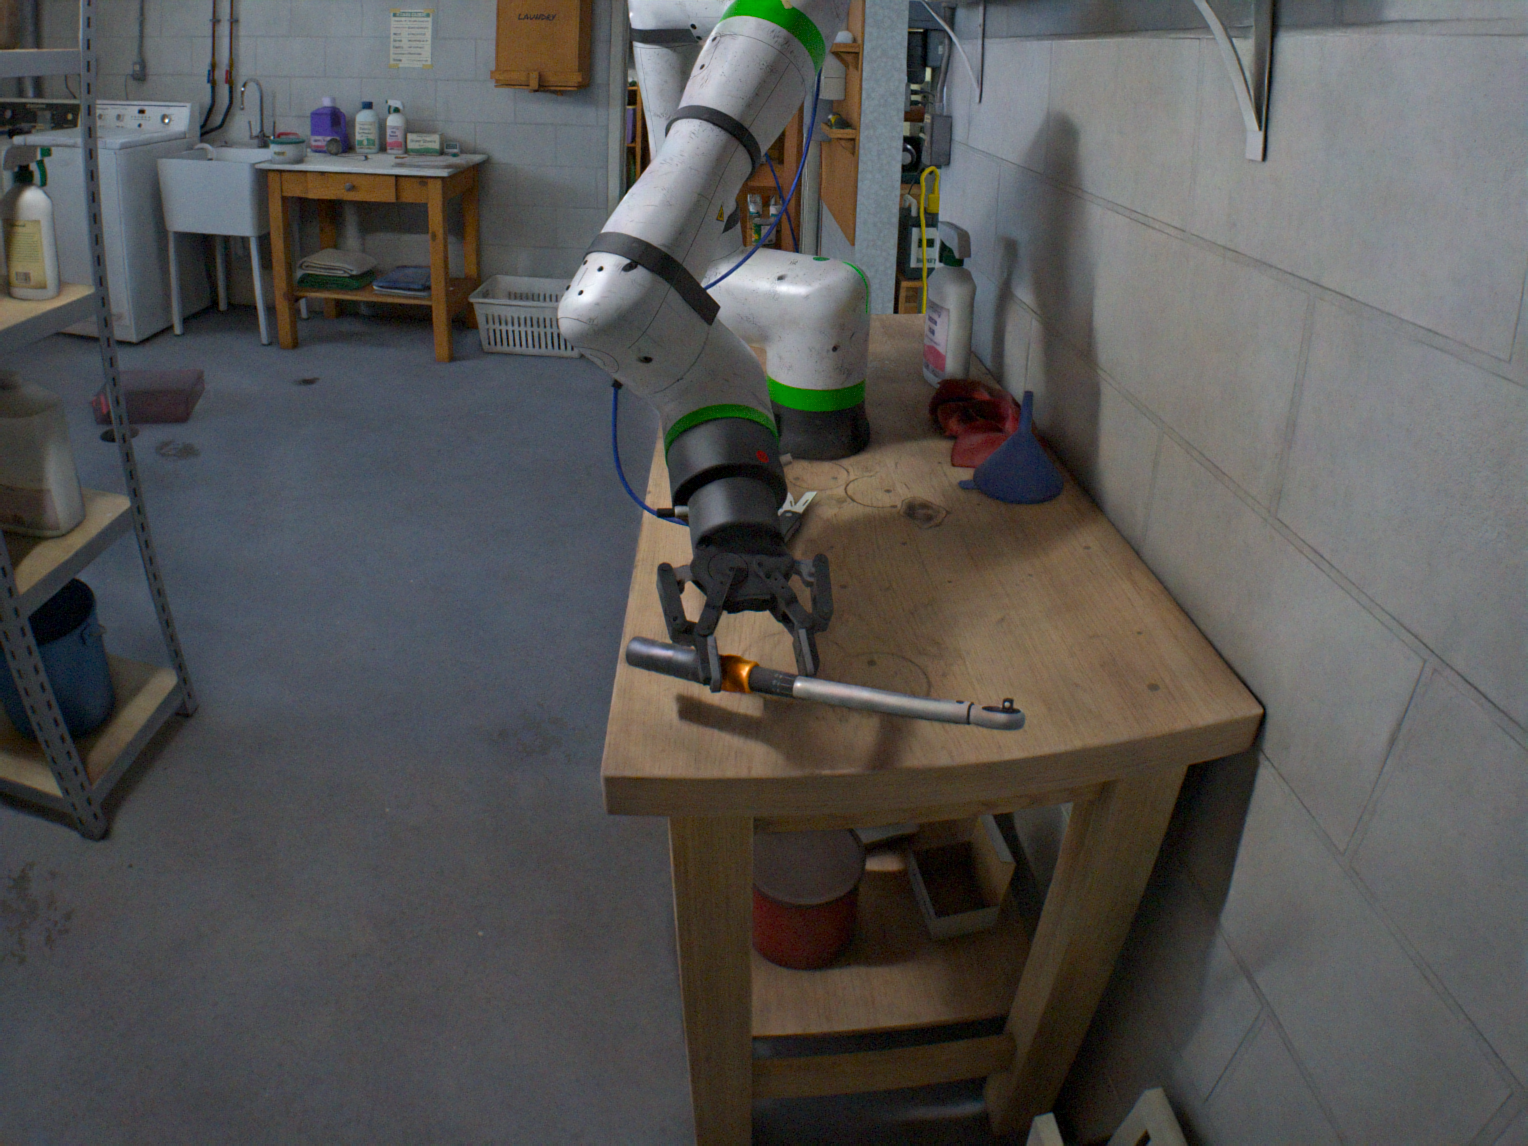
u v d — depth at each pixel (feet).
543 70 11.891
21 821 2.873
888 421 3.890
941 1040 2.700
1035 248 4.002
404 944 2.953
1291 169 2.068
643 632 2.245
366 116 12.236
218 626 5.120
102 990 2.161
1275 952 1.522
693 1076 1.975
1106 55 3.272
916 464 3.446
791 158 14.974
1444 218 1.510
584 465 8.720
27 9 11.527
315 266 11.516
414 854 3.554
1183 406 2.543
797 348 3.452
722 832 1.846
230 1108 1.862
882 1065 2.145
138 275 10.373
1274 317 2.103
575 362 11.810
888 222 9.733
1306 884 1.505
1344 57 1.857
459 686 5.066
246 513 6.762
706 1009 1.932
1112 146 3.200
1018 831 3.417
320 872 3.267
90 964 2.260
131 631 4.772
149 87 12.240
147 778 3.525
